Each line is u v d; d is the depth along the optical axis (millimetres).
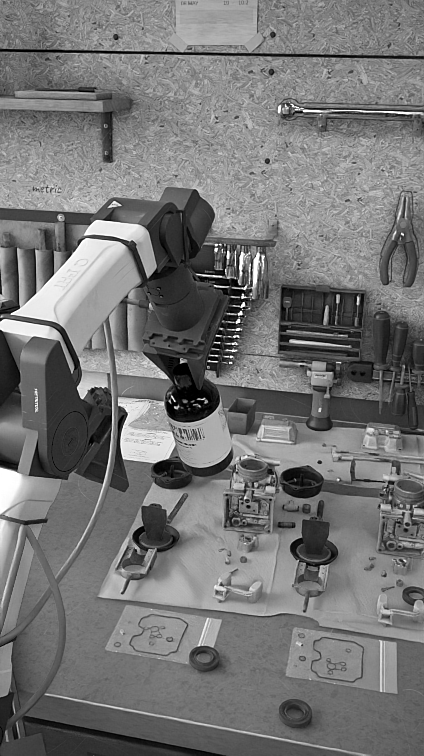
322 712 898
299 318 1563
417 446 1540
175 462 1413
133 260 771
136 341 1628
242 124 1458
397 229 1435
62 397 671
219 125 1468
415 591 1103
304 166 1460
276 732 870
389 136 1409
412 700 918
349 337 1554
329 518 1286
